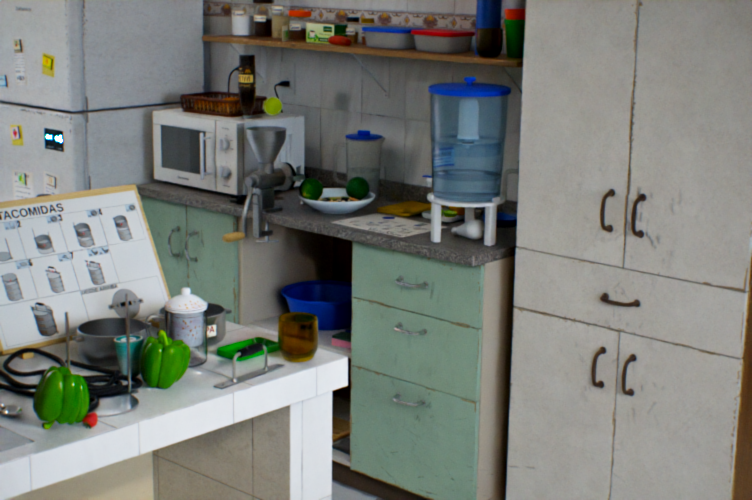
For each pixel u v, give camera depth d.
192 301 2.482
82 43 4.509
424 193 4.344
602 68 3.359
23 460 2.049
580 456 3.600
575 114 3.437
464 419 3.788
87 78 4.536
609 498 3.558
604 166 3.401
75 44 4.477
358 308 4.012
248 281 4.413
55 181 4.636
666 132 3.262
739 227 3.167
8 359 2.502
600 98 3.377
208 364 2.522
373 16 4.402
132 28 4.643
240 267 4.388
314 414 2.597
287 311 4.576
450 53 4.017
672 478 3.408
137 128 4.730
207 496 2.767
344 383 2.588
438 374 3.830
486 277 3.684
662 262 3.328
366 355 4.020
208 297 4.500
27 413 2.242
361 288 3.990
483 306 3.697
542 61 3.482
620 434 3.498
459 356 3.763
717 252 3.218
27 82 4.665
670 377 3.365
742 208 3.154
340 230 3.956
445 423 3.841
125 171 4.721
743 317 3.198
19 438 2.127
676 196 3.271
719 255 3.216
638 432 3.458
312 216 4.134
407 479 3.983
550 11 3.440
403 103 4.371
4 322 2.545
